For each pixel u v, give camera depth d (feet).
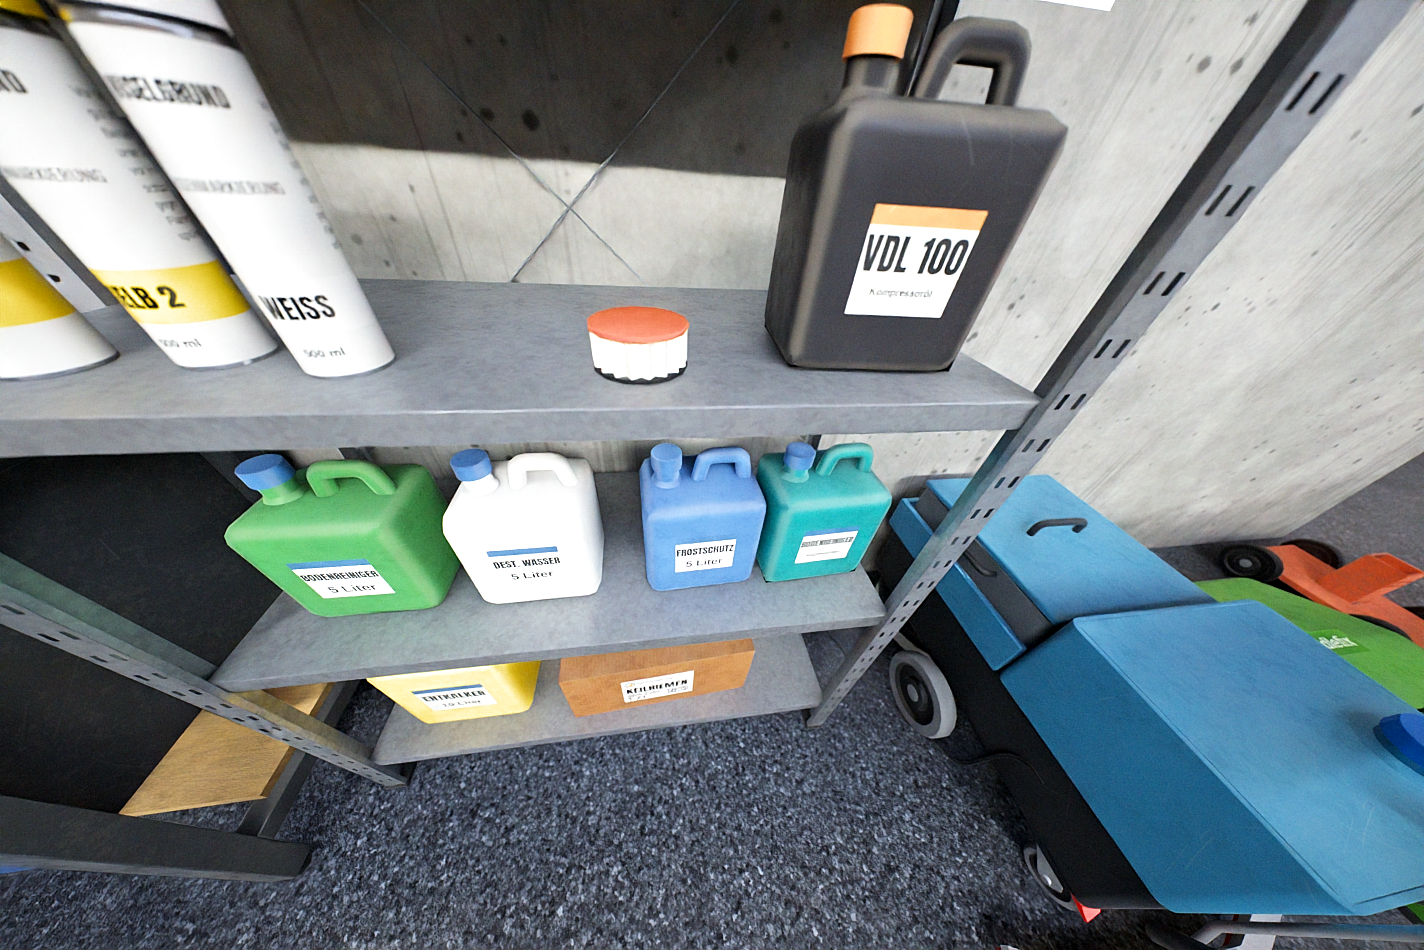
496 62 1.498
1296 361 3.140
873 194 0.910
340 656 1.693
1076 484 3.867
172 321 0.932
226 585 2.127
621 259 1.951
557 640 1.806
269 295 0.867
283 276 0.852
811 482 1.822
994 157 0.873
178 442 0.883
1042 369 2.848
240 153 0.735
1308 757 1.568
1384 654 3.012
